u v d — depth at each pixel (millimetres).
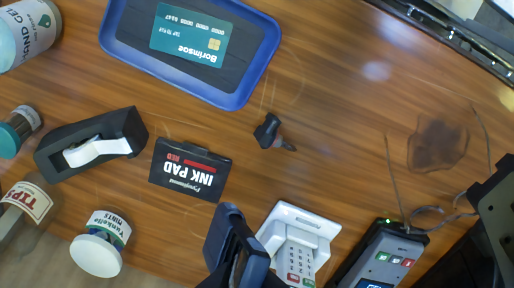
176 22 367
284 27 372
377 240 479
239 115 429
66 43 392
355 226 507
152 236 545
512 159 156
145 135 435
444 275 506
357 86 400
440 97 398
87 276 536
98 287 529
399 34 365
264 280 176
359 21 362
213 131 442
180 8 359
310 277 439
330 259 546
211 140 449
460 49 366
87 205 524
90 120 423
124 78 412
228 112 428
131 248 565
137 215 524
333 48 380
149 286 574
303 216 484
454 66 377
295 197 486
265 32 371
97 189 505
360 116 419
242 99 404
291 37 377
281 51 386
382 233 475
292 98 413
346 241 524
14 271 476
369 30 366
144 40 381
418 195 473
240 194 489
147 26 374
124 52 387
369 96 405
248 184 479
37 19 324
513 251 162
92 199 516
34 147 475
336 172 461
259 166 464
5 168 502
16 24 292
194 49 382
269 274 182
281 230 474
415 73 386
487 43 1196
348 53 381
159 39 378
